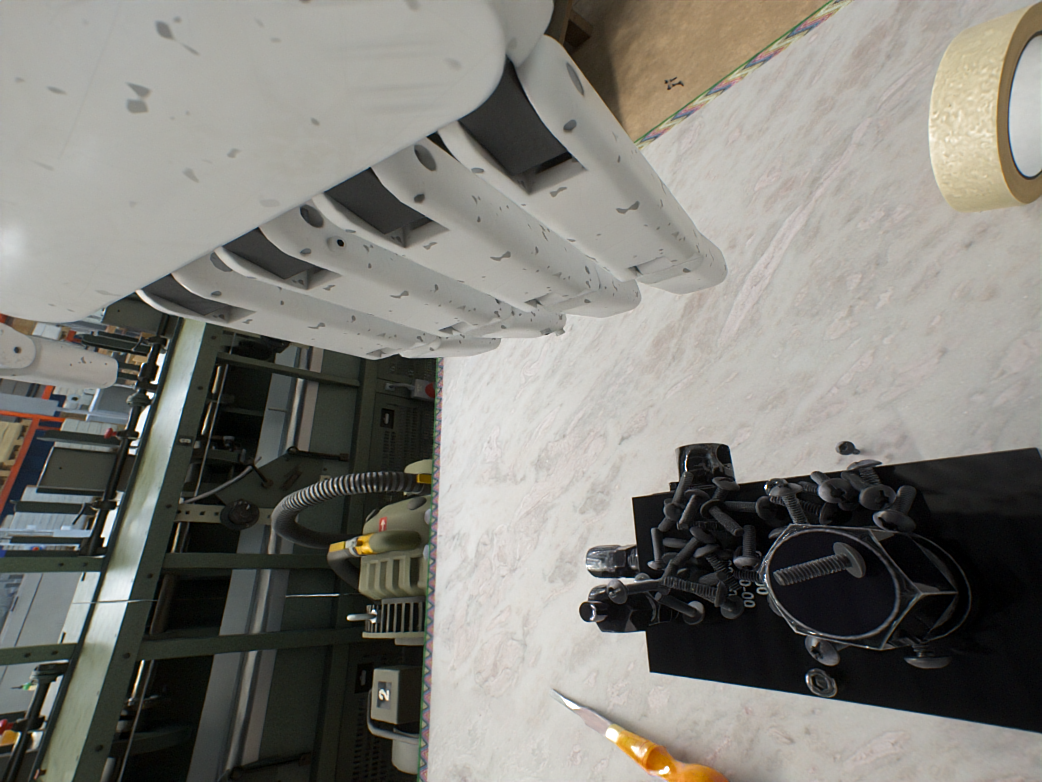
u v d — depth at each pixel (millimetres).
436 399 783
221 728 1651
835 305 397
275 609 1489
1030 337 312
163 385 1842
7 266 67
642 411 500
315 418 1761
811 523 212
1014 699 160
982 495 177
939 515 184
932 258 360
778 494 204
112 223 60
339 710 1429
